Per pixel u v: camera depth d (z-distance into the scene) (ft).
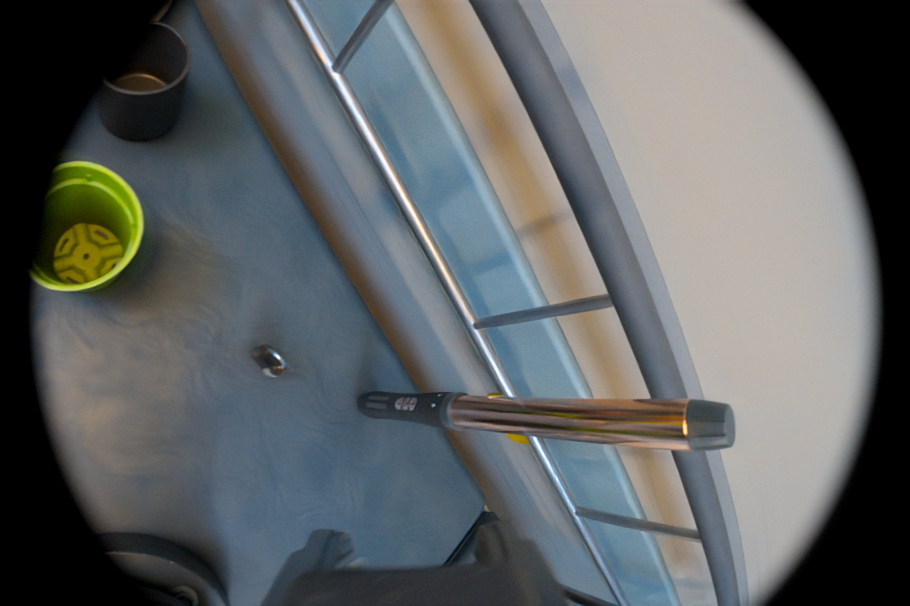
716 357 1.230
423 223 1.338
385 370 1.443
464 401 0.897
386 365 1.449
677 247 1.136
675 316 1.238
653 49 0.898
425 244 1.349
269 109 2.084
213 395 1.053
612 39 0.945
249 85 2.086
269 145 1.287
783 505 1.314
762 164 0.878
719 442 0.485
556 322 1.559
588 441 0.647
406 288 2.151
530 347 1.657
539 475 2.306
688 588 1.966
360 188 1.942
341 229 2.255
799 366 1.056
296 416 1.202
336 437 1.278
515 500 2.686
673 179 1.044
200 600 0.805
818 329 0.971
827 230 0.843
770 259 0.978
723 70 0.824
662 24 0.851
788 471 1.238
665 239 1.148
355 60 1.420
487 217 1.435
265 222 1.230
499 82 1.205
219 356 1.081
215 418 1.046
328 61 1.182
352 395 1.340
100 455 0.835
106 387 0.876
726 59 0.806
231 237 1.152
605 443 0.624
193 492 0.971
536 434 0.729
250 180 1.214
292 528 1.130
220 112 1.170
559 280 1.474
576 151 0.844
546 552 2.845
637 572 2.064
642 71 0.944
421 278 2.016
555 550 2.730
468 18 1.144
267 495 1.101
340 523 1.233
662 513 1.785
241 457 1.074
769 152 0.853
